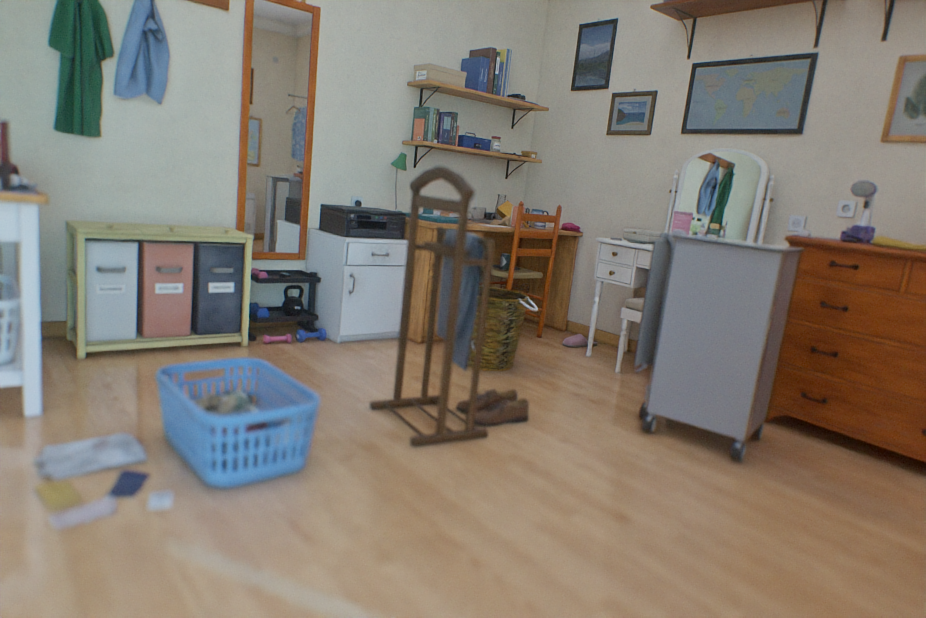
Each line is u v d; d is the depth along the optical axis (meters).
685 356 2.705
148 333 3.169
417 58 4.224
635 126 4.243
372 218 3.746
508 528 1.896
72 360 2.944
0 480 1.854
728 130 3.728
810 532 2.075
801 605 1.673
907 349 2.675
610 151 4.417
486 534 1.850
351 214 3.655
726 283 2.581
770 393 2.862
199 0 3.330
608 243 3.908
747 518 2.124
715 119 3.801
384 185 4.273
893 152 3.098
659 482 2.327
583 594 1.619
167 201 3.458
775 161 3.541
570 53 4.667
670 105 4.040
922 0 2.985
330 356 3.457
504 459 2.379
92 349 3.004
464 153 4.630
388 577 1.601
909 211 3.055
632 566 1.768
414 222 2.641
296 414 2.014
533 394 3.186
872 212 3.178
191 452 2.012
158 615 1.383
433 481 2.142
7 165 2.107
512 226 4.228
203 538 1.680
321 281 3.866
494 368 3.507
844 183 3.272
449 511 1.957
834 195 3.311
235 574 1.548
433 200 2.480
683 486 2.315
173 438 2.150
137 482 1.916
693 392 2.698
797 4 3.421
